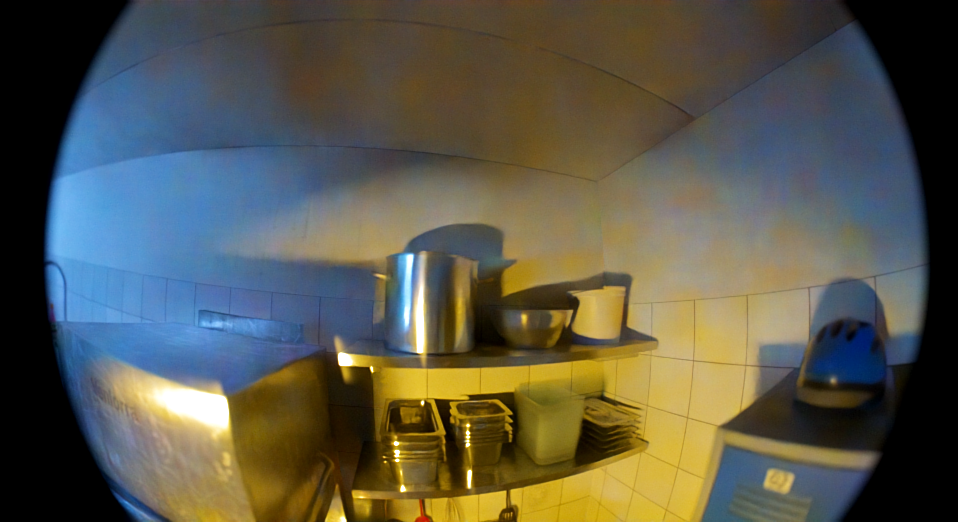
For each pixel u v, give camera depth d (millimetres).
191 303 748
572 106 809
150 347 295
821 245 368
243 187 887
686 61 527
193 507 168
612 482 960
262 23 390
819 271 372
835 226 326
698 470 595
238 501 213
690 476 615
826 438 123
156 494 133
